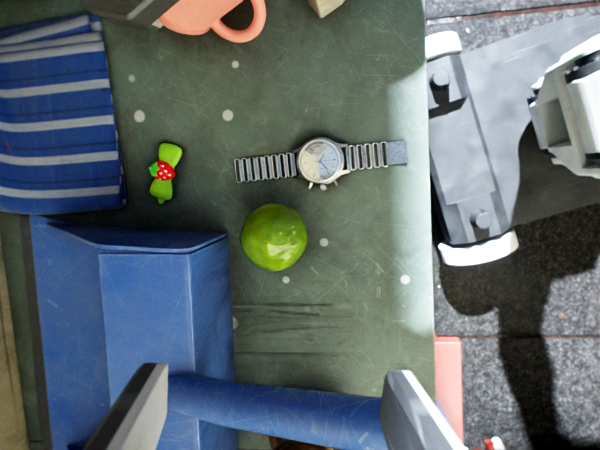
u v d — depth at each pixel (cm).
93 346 38.9
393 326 35.2
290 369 36.9
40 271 38.8
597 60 50.4
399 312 35.0
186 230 36.4
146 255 28.4
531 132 98.0
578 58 54.5
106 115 36.1
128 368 29.5
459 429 84.5
